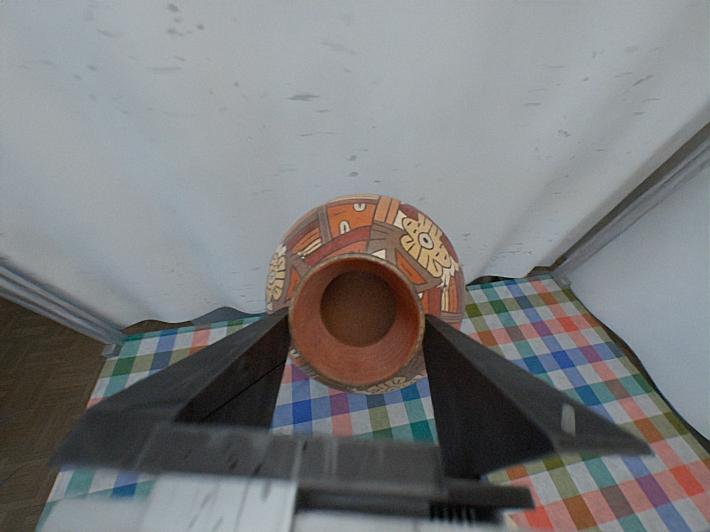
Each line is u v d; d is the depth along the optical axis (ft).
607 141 1.090
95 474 1.138
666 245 1.328
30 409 3.339
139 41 0.576
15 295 1.014
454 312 0.532
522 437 0.181
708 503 1.139
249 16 0.610
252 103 0.751
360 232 0.509
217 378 0.211
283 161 0.922
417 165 0.984
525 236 1.575
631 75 0.846
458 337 0.340
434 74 0.742
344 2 0.615
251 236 1.123
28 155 0.732
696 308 1.282
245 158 0.860
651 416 1.352
